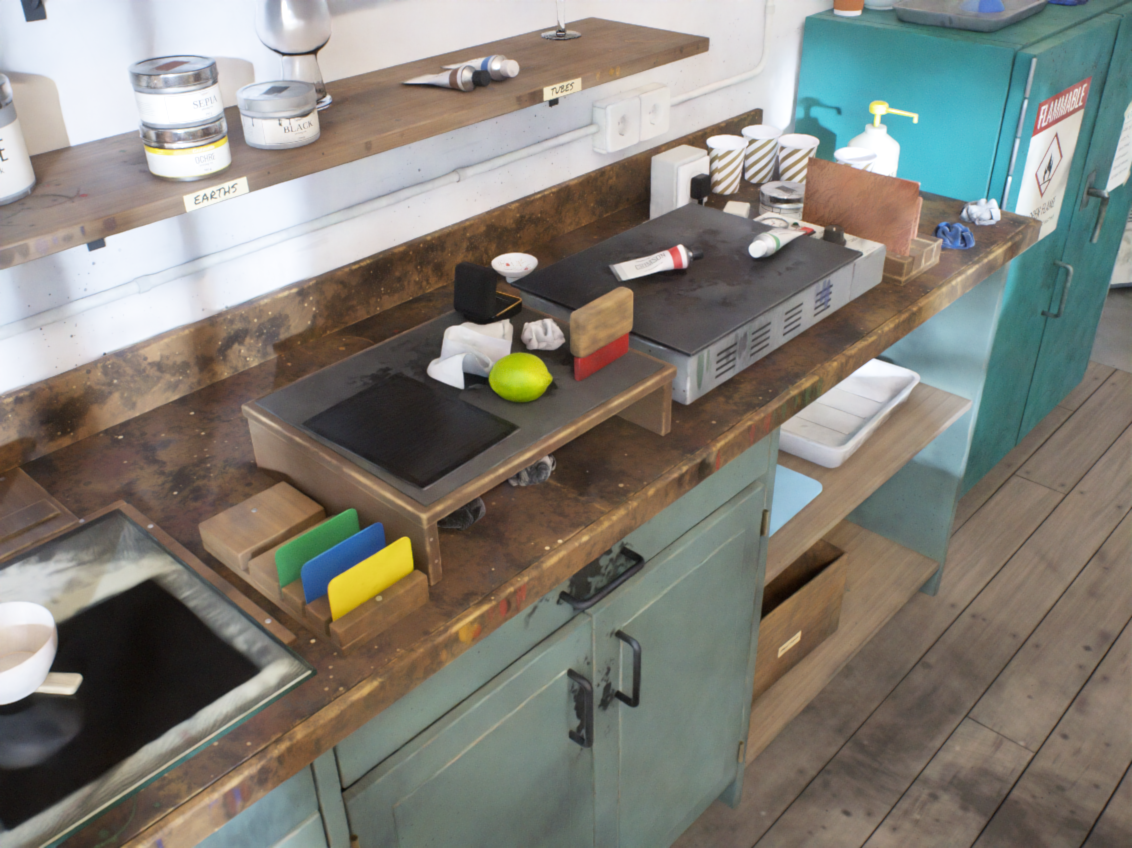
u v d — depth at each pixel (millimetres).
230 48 1366
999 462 2875
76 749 927
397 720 1106
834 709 2147
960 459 2226
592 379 1280
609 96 1929
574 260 1578
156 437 1367
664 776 1652
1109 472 2829
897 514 2396
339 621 1023
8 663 1001
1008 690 2184
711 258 1576
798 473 1936
